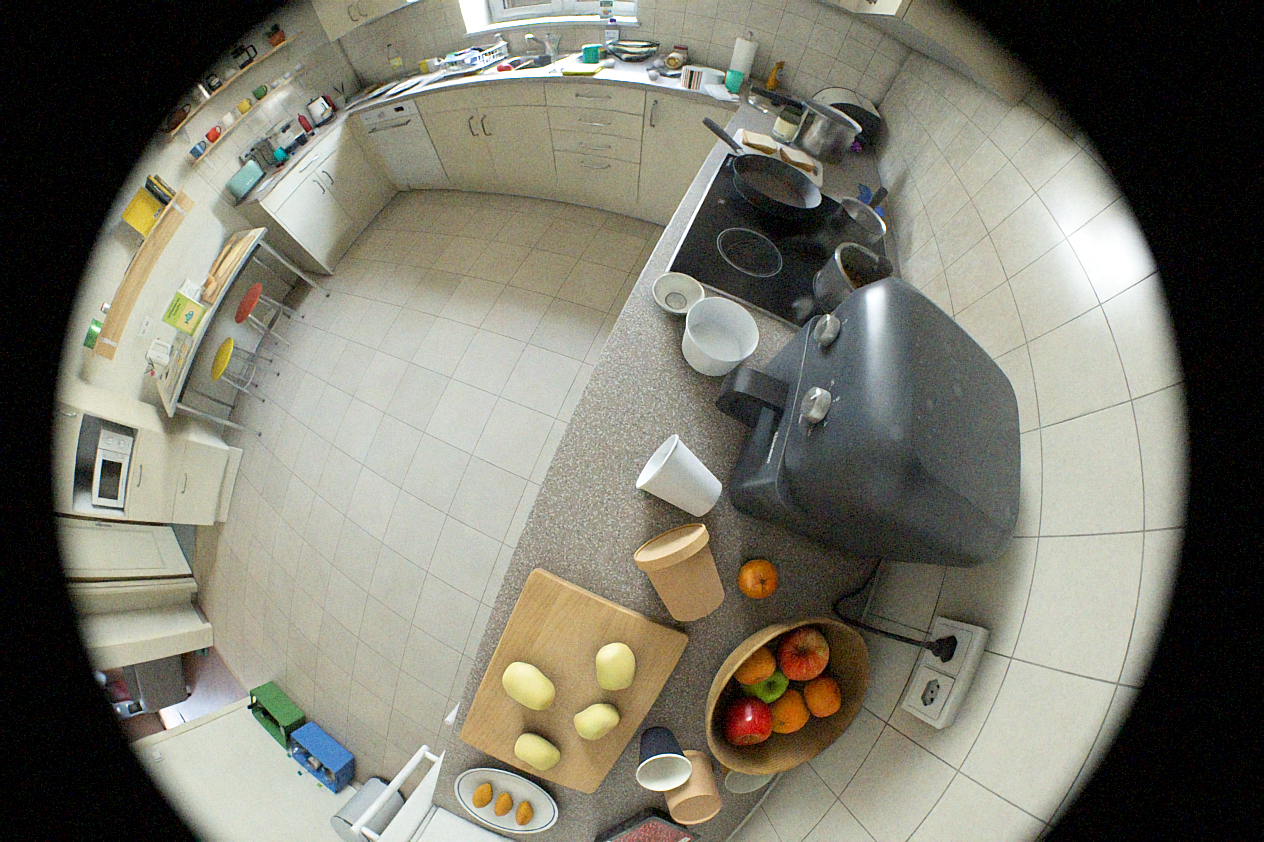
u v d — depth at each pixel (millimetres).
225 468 1190
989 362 194
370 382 1423
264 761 599
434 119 1008
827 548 460
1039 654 110
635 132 1013
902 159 526
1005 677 140
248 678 1033
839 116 546
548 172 1375
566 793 375
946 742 163
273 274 1300
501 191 1651
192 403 991
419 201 1675
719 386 499
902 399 183
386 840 207
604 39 763
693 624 438
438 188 1690
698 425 487
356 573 1257
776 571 415
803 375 315
